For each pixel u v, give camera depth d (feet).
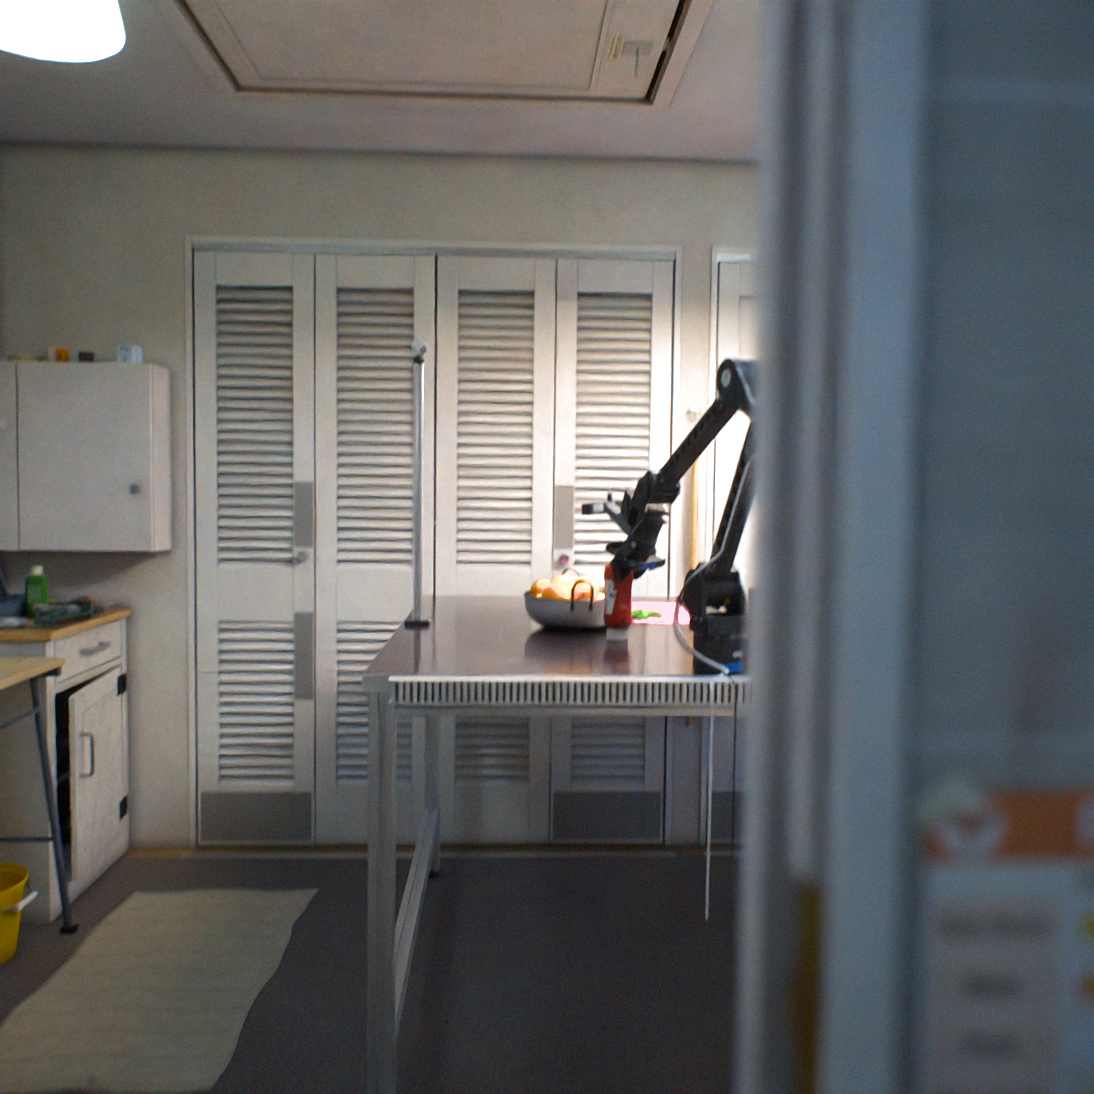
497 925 8.563
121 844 10.076
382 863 5.515
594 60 7.863
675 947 8.186
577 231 10.159
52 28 5.559
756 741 1.640
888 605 1.413
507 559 10.319
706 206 10.200
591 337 10.225
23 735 8.415
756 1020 1.625
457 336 10.169
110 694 9.625
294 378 10.121
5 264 9.941
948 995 1.497
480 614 8.114
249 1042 6.705
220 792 10.321
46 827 8.465
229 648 10.246
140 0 6.964
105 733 9.459
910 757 1.481
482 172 10.087
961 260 1.443
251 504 10.173
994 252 1.445
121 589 10.164
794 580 1.559
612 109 8.744
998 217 1.442
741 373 5.170
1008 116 1.435
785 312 1.561
